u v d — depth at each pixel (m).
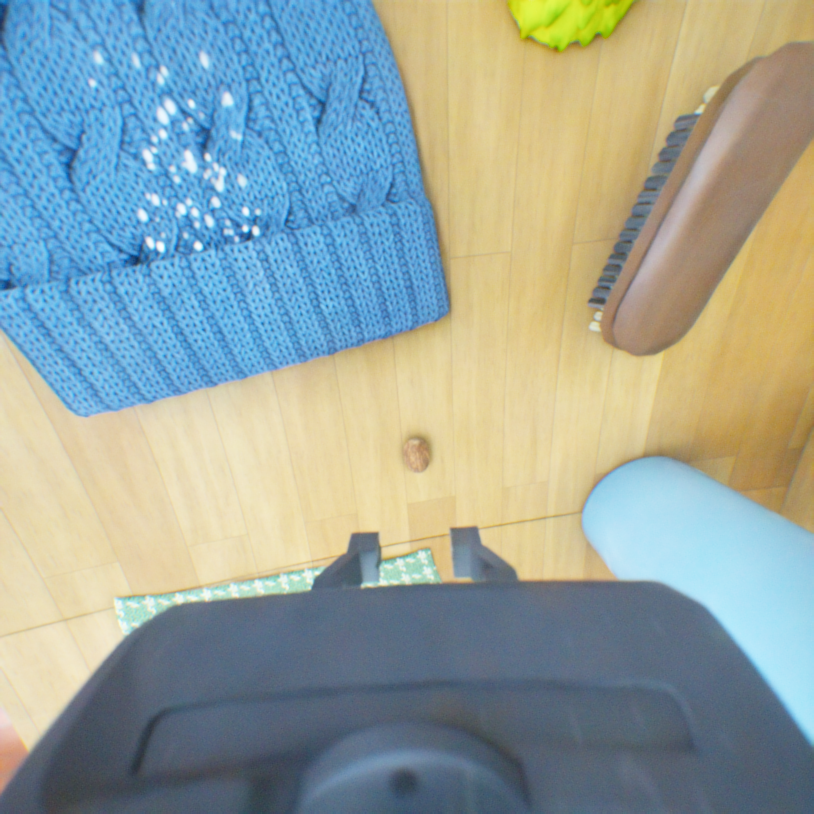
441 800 0.098
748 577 0.252
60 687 0.339
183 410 0.270
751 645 0.241
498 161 0.245
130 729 0.122
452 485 0.334
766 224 0.292
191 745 0.118
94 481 0.279
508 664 0.127
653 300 0.249
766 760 0.106
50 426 0.261
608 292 0.275
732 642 0.133
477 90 0.231
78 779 0.110
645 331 0.256
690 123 0.247
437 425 0.309
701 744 0.109
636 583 0.154
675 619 0.139
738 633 0.246
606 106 0.246
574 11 0.214
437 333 0.280
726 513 0.284
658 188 0.268
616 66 0.239
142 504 0.292
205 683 0.131
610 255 0.279
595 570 0.403
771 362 0.338
